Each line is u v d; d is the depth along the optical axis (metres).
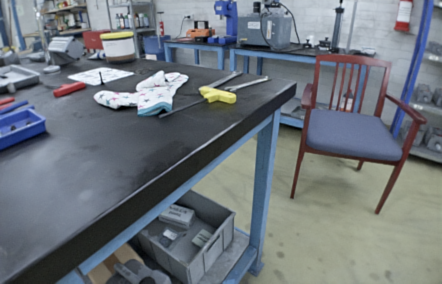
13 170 0.310
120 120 0.454
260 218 0.883
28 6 5.936
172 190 0.332
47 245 0.205
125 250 0.843
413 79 1.556
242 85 0.628
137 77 0.744
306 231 1.269
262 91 0.596
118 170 0.312
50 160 0.334
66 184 0.286
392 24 1.815
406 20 1.656
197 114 0.474
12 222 0.227
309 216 1.363
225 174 1.727
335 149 1.170
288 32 2.011
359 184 1.594
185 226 1.065
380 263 1.064
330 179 1.654
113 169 0.314
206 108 0.501
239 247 0.986
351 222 1.307
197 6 2.890
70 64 1.009
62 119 0.466
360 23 1.964
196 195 1.051
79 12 4.360
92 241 0.240
